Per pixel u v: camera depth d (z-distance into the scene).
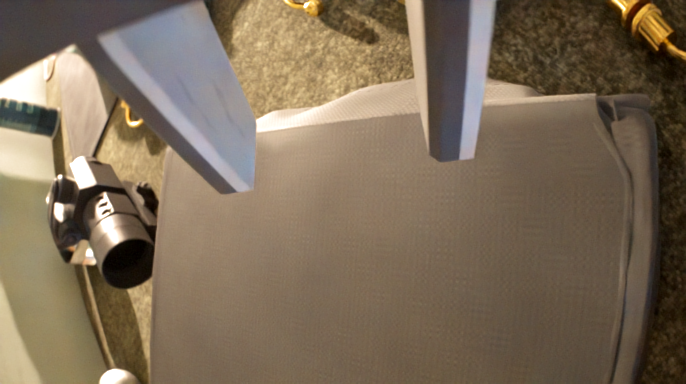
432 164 0.133
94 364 0.427
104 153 0.484
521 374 0.108
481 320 0.118
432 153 0.094
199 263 0.199
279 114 0.202
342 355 0.144
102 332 0.440
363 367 0.139
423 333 0.128
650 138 0.095
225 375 0.179
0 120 0.563
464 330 0.120
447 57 0.064
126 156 0.440
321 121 0.164
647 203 0.094
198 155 0.084
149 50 0.061
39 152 0.644
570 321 0.102
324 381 0.147
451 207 0.128
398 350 0.132
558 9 0.189
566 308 0.104
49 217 0.344
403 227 0.137
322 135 0.162
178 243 0.212
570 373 0.100
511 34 0.203
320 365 0.149
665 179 0.152
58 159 0.621
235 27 0.347
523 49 0.199
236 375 0.175
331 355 0.147
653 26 0.140
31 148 0.636
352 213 0.149
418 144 0.137
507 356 0.111
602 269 0.099
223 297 0.185
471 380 0.116
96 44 0.053
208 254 0.195
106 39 0.053
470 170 0.126
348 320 0.145
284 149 0.173
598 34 0.175
